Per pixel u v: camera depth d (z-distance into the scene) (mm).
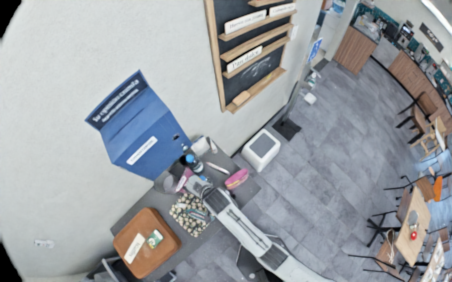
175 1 311
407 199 1104
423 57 1596
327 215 1555
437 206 1208
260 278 988
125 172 634
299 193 1682
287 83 1558
